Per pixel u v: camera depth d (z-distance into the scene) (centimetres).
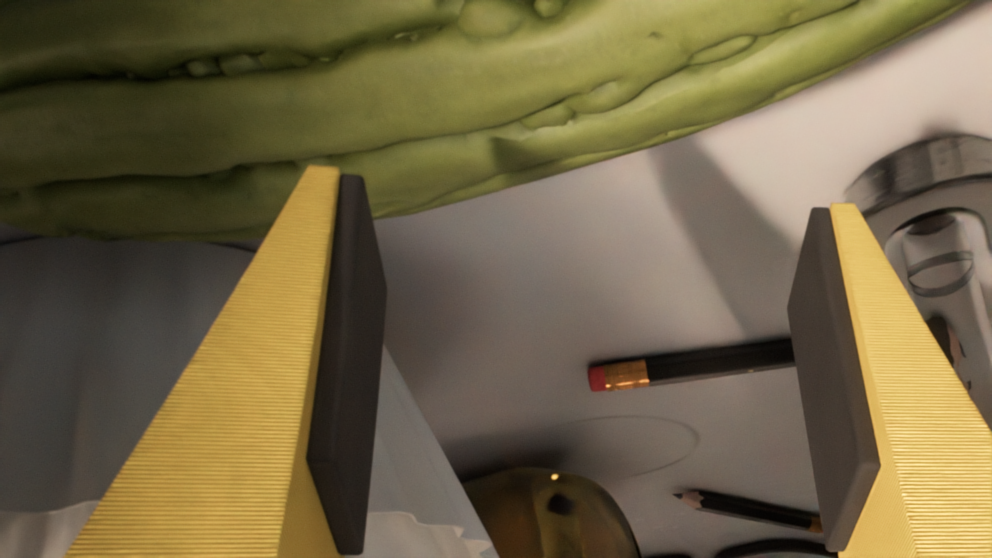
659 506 43.0
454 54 12.0
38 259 19.6
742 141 19.9
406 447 21.3
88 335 18.8
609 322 26.2
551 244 22.4
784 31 12.1
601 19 11.7
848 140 20.5
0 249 20.0
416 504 20.7
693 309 26.2
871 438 9.0
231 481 7.6
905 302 9.8
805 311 10.7
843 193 22.2
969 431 8.9
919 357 9.3
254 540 7.3
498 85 12.2
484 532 22.5
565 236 22.2
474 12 11.8
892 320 9.6
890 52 18.3
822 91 18.9
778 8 11.5
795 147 20.4
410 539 26.8
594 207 21.3
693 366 28.3
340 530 8.9
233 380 8.1
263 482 7.6
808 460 40.0
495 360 27.4
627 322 26.4
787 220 22.9
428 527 26.6
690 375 28.4
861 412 9.1
